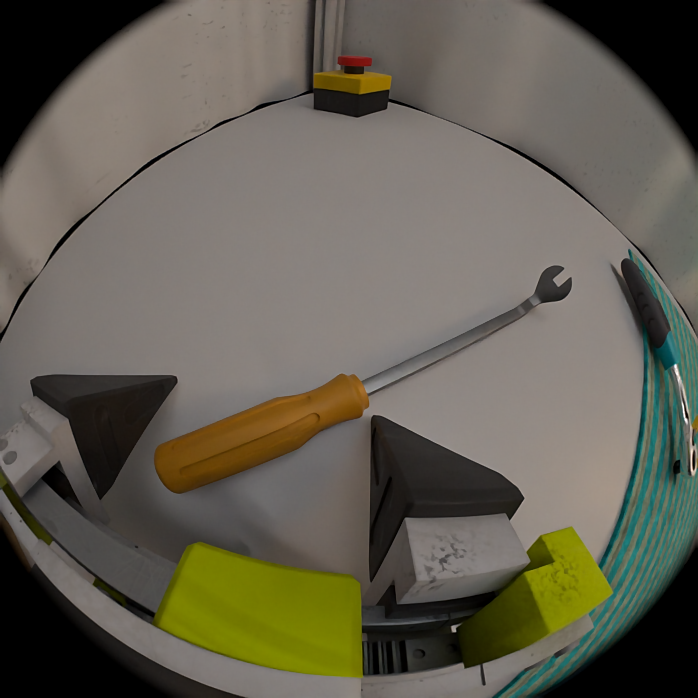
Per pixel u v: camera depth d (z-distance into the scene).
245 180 0.174
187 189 0.171
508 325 0.133
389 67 0.249
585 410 0.115
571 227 0.188
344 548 0.087
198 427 0.102
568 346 0.131
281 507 0.092
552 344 0.131
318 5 0.141
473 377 0.119
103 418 0.055
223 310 0.126
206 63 0.152
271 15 0.134
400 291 0.136
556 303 0.144
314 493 0.096
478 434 0.109
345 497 0.096
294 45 0.204
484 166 0.212
